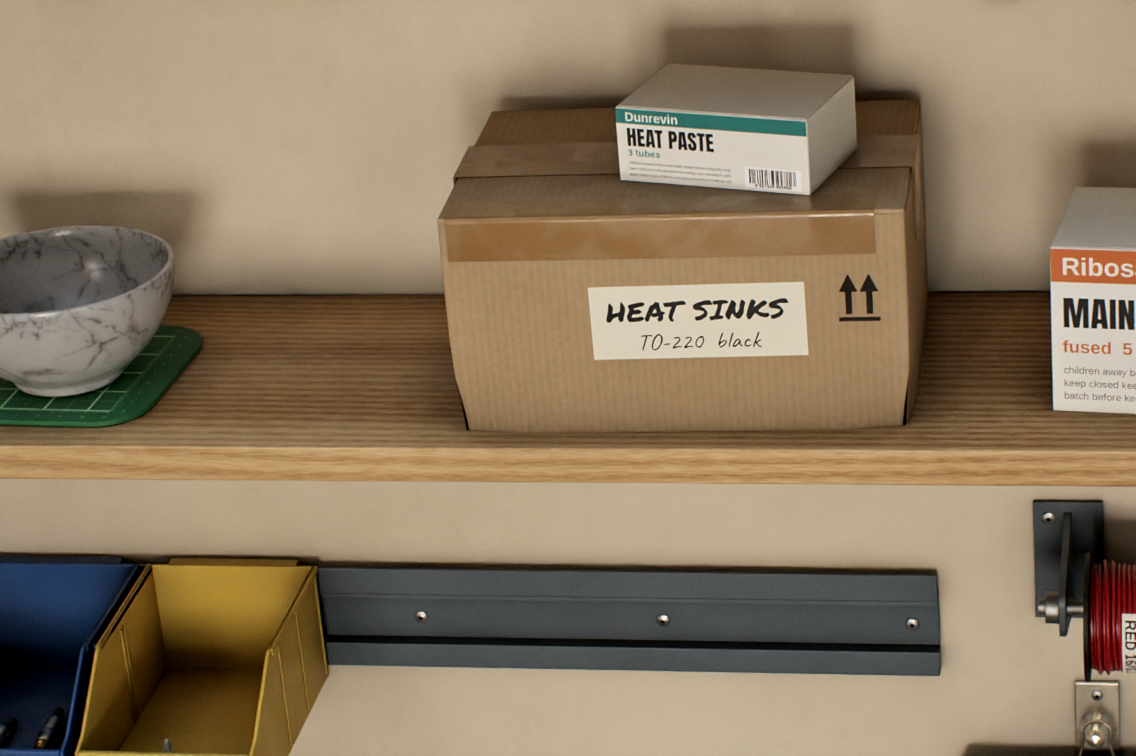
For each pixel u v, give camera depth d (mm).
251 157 1831
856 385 1620
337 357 1769
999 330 1732
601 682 1934
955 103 1743
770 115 1597
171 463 1680
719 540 1880
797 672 1893
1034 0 1711
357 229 1838
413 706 1965
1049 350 1702
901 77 1742
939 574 1863
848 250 1589
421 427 1674
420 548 1918
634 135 1631
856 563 1870
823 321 1607
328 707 1976
